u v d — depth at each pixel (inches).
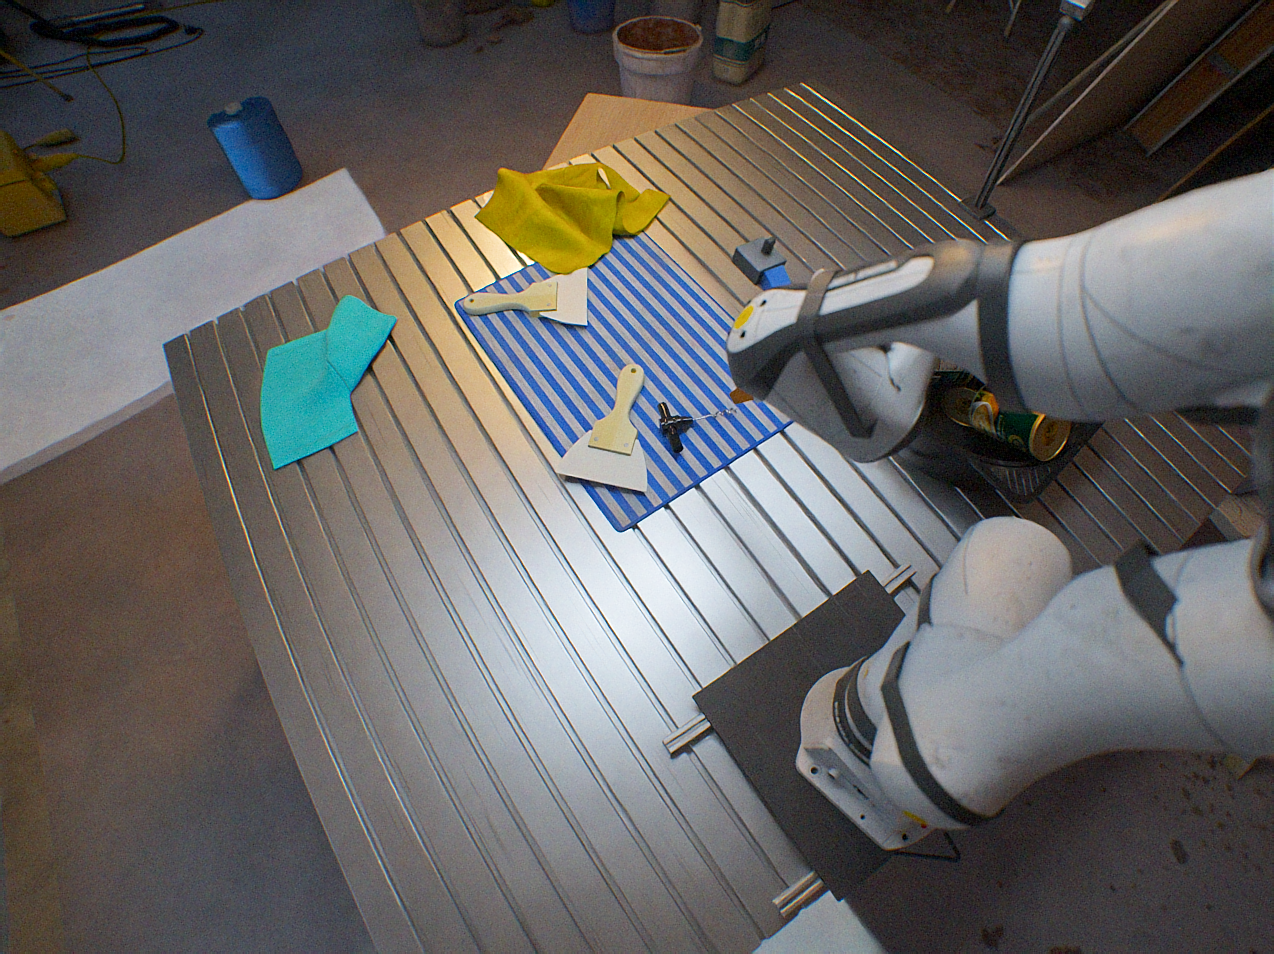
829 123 56.02
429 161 102.75
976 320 14.10
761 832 28.85
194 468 73.49
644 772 30.05
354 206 97.01
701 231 48.56
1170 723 11.77
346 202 97.51
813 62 122.84
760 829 28.91
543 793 29.37
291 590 33.54
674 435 37.82
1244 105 126.34
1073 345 12.58
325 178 100.63
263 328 42.39
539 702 31.45
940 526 36.82
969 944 52.76
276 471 37.02
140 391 78.82
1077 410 13.77
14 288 87.39
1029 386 14.10
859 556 35.79
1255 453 8.58
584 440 37.85
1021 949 52.56
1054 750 14.47
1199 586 11.41
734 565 35.32
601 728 30.98
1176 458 39.82
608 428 38.07
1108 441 40.23
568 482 37.38
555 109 110.77
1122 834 57.32
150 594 65.58
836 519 36.83
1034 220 101.47
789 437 39.44
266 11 131.06
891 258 16.41
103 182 100.13
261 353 41.32
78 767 56.78
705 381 40.92
